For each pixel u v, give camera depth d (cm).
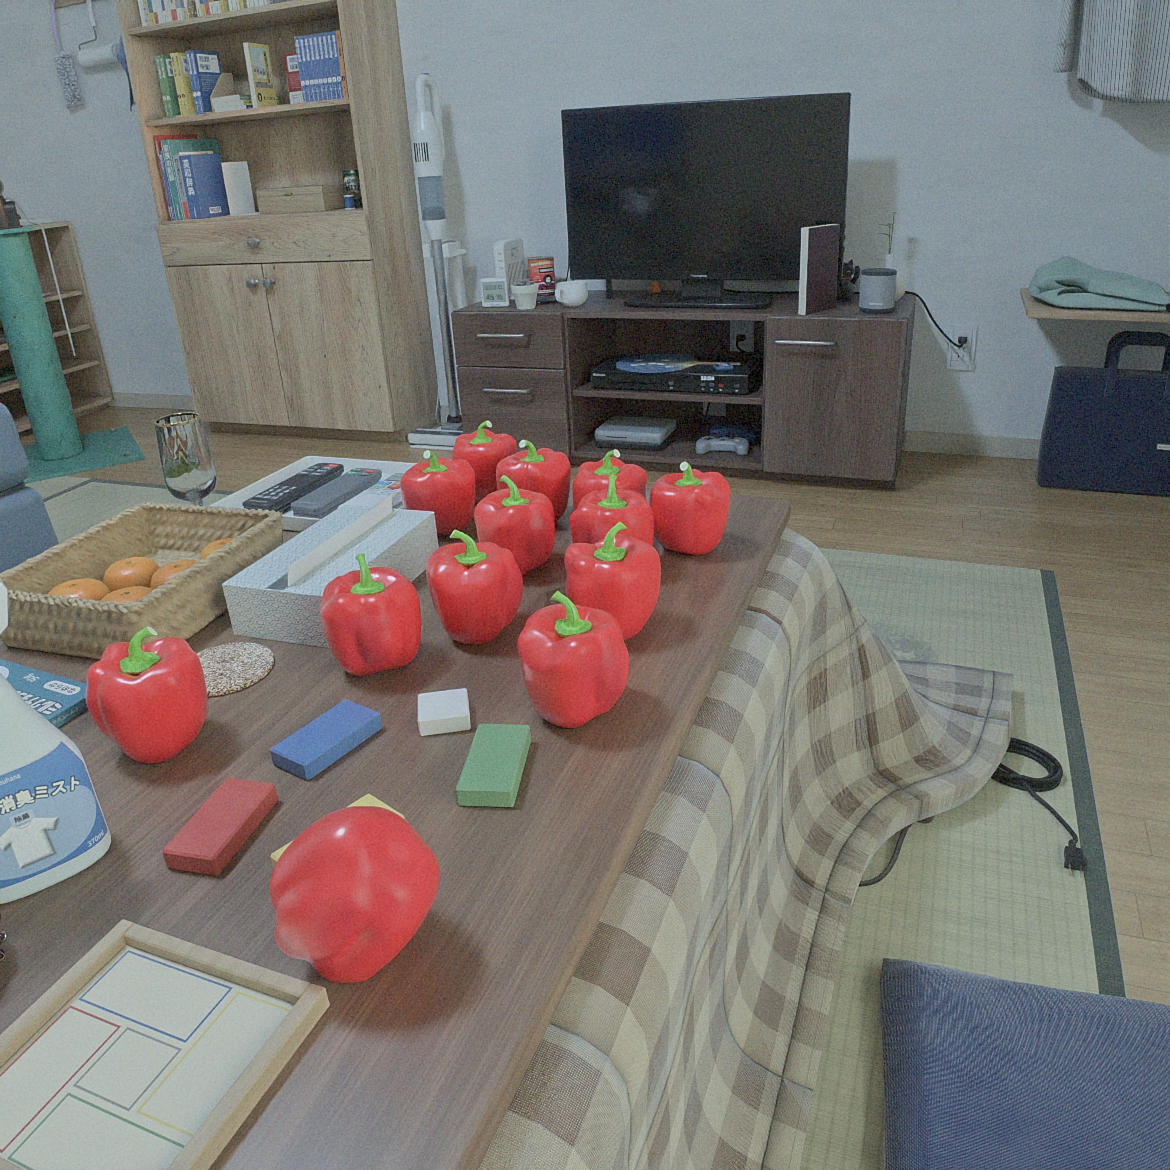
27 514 174.1
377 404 284.0
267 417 301.7
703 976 72.7
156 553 107.4
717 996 78.7
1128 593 175.5
